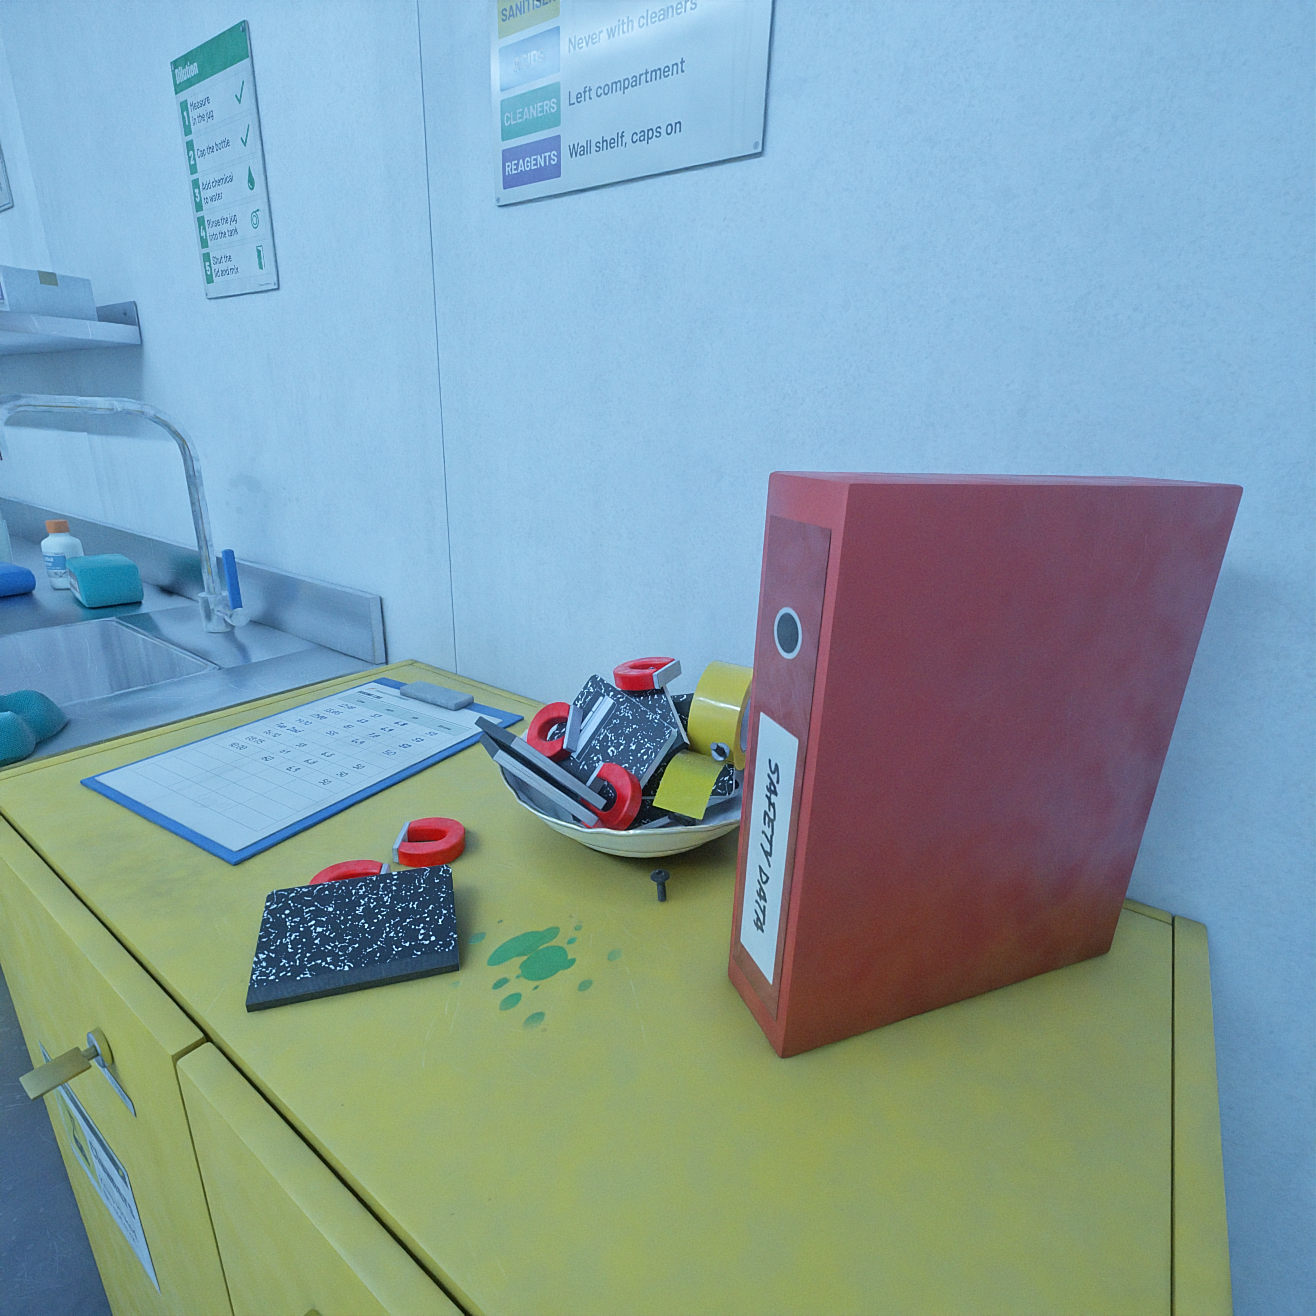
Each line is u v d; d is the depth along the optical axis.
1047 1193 0.311
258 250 0.958
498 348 0.754
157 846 0.534
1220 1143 0.337
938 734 0.338
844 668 0.305
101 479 1.492
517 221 0.699
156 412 1.000
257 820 0.563
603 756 0.551
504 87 0.666
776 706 0.342
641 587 0.718
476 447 0.809
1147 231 0.427
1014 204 0.462
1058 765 0.379
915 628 0.312
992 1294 0.273
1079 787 0.392
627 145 0.607
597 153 0.625
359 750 0.688
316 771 0.644
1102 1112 0.350
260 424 1.070
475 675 0.910
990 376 0.493
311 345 0.947
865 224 0.517
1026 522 0.317
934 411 0.520
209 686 0.902
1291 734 0.444
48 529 1.320
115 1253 0.677
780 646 0.334
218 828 0.550
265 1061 0.360
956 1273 0.280
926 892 0.371
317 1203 0.300
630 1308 0.265
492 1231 0.288
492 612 0.861
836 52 0.501
